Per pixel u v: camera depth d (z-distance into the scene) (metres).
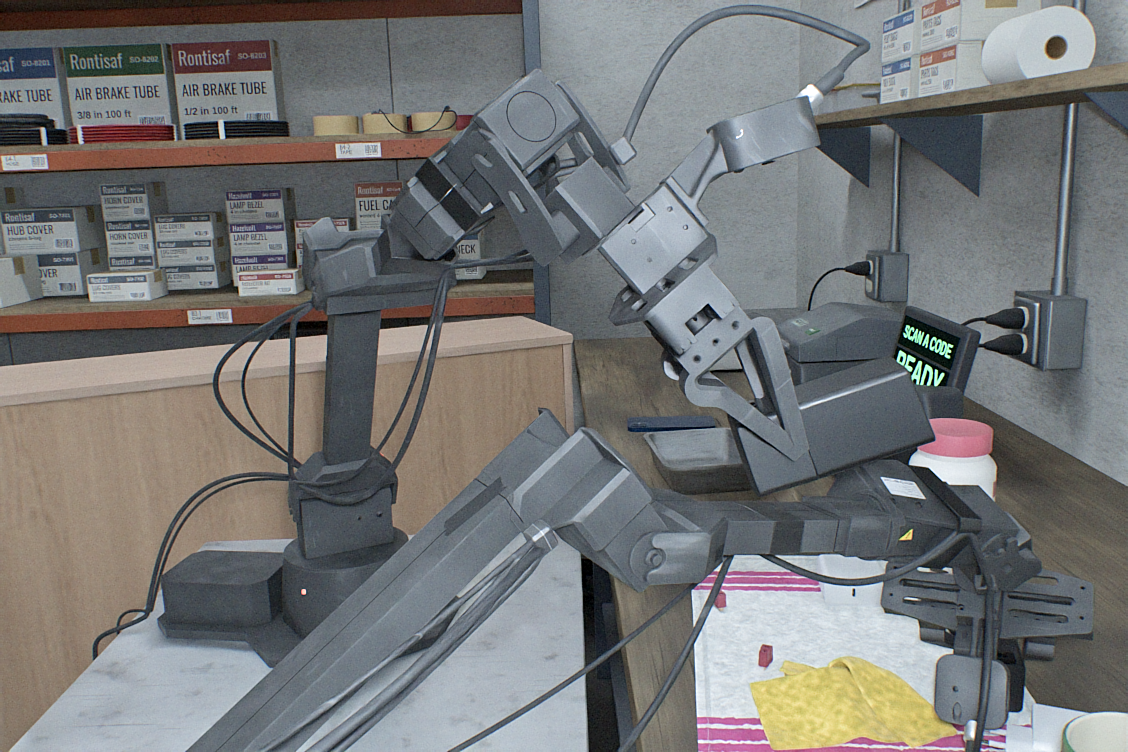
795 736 0.768
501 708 0.839
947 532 0.660
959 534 0.641
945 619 0.763
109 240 2.797
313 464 0.940
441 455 1.995
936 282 1.951
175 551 1.826
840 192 2.562
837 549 0.610
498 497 0.502
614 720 2.473
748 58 2.914
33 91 2.781
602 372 2.134
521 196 0.486
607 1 2.872
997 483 1.344
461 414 1.996
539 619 0.999
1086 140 1.393
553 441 0.550
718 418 1.727
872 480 0.659
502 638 0.962
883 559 0.654
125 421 1.752
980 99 1.229
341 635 0.485
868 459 0.503
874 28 2.254
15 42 2.860
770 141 0.478
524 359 2.028
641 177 2.979
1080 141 1.409
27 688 1.768
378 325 0.854
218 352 1.993
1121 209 1.315
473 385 1.995
